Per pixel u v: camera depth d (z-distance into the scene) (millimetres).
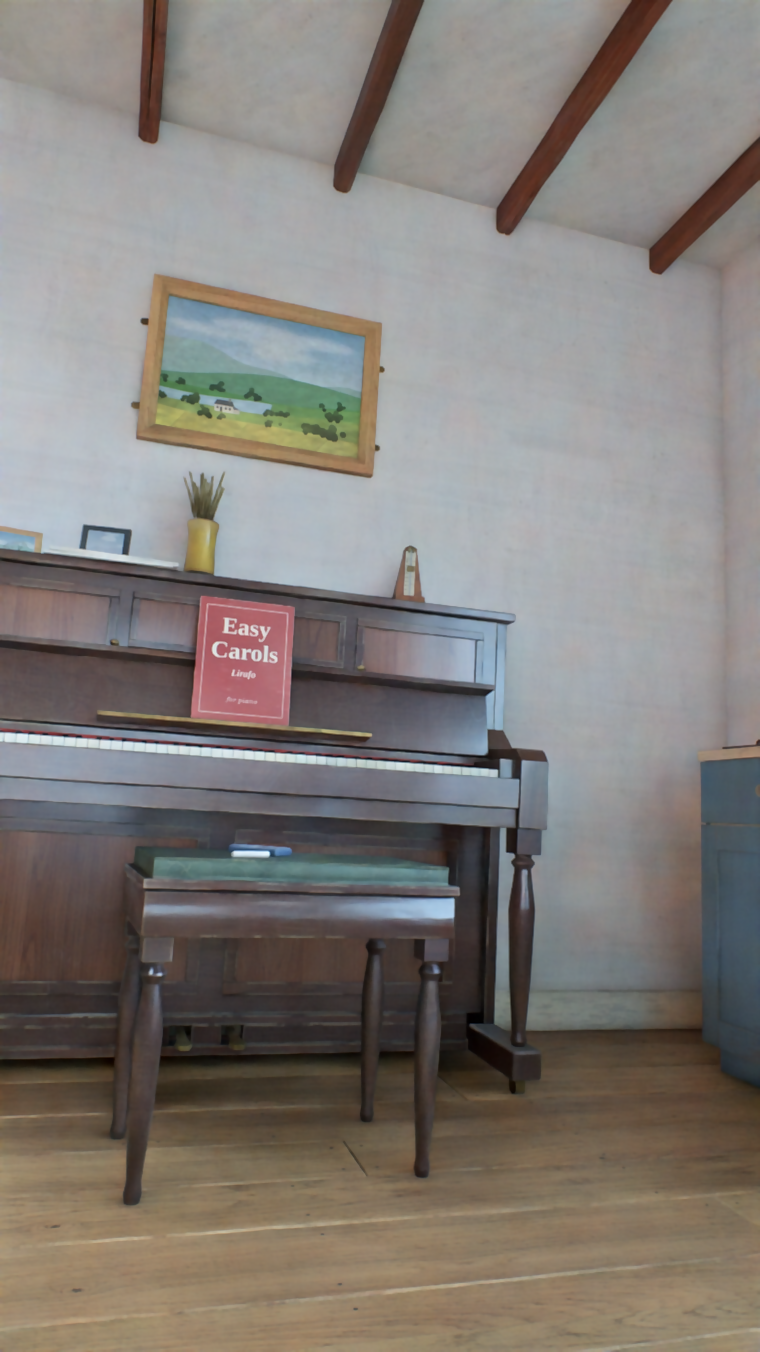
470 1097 1961
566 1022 2658
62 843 2031
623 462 3045
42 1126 1642
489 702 2368
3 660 1977
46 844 2021
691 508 3098
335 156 2851
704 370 3209
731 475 3119
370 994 1796
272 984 2114
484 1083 2072
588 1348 1039
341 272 2842
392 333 2861
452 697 2279
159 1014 1391
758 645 2897
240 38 2434
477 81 2531
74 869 2030
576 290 3098
